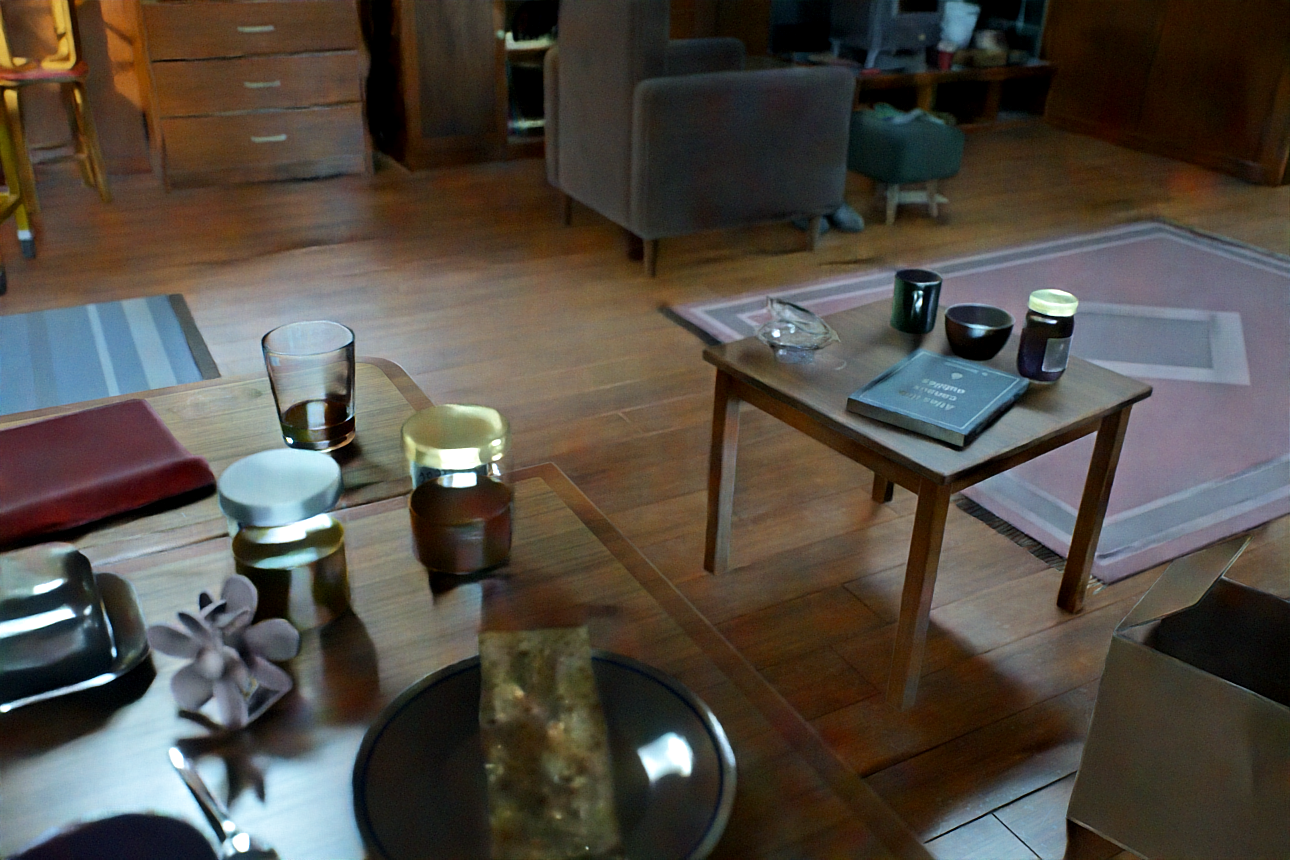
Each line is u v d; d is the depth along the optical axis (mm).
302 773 610
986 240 3978
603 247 3786
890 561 2148
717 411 1948
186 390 1030
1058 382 1827
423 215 4050
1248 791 1389
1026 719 1764
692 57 3922
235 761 617
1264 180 4790
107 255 3571
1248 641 1554
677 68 3910
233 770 611
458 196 4282
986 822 1573
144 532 816
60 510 808
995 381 1772
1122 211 4362
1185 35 4987
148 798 591
